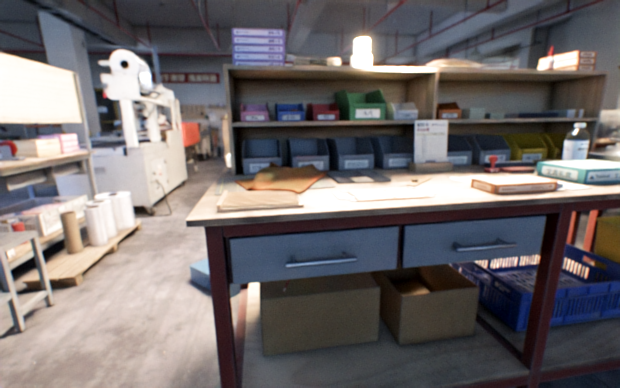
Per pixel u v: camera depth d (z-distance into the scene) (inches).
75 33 238.72
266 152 54.82
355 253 29.63
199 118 433.00
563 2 267.90
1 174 69.74
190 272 75.25
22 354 52.08
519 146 59.60
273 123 44.87
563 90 59.96
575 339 43.20
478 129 61.53
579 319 46.51
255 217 26.03
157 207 142.53
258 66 42.72
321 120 47.25
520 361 40.02
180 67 414.47
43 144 87.86
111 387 45.29
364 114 46.61
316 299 40.15
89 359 50.76
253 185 34.08
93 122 257.71
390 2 248.00
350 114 46.26
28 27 342.56
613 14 231.09
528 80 59.44
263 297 39.39
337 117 47.40
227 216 25.84
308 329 41.04
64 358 51.06
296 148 55.57
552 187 32.91
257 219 26.10
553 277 34.89
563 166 38.04
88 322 60.27
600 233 54.38
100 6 285.96
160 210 137.52
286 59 431.68
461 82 58.61
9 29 340.07
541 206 32.29
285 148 55.81
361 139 54.05
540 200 30.66
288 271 28.86
